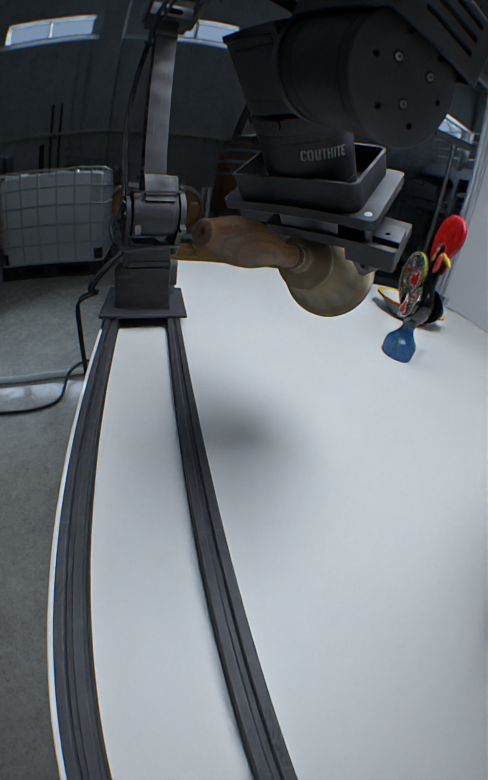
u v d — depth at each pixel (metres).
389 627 0.160
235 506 0.235
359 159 0.153
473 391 0.481
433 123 0.072
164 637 0.144
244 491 0.248
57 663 0.102
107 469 0.240
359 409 0.370
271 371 0.409
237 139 0.173
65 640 0.115
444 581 0.189
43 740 0.310
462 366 0.570
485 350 0.725
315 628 0.160
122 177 0.354
